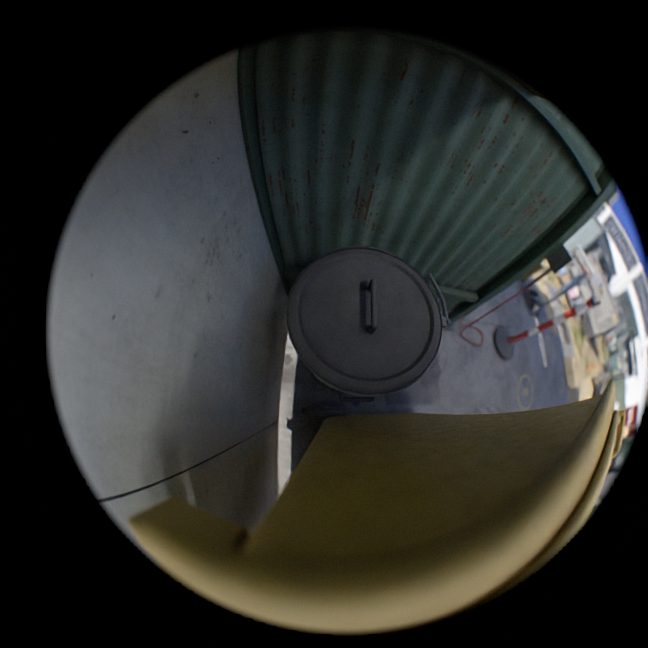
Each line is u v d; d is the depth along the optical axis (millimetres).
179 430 177
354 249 503
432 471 128
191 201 162
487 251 560
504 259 584
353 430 395
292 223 535
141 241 99
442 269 731
